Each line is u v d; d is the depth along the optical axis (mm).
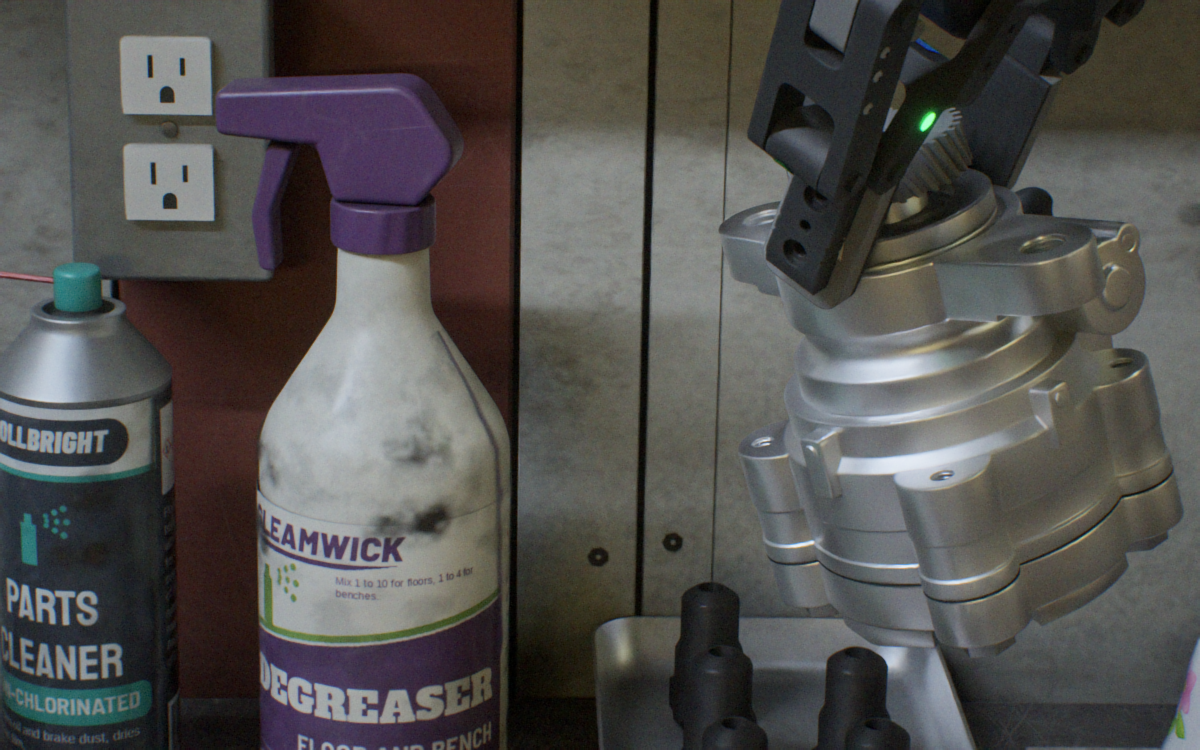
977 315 645
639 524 1214
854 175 600
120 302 1060
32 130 1124
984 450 654
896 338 655
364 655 1037
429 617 1037
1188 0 1126
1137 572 1197
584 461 1173
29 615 1058
